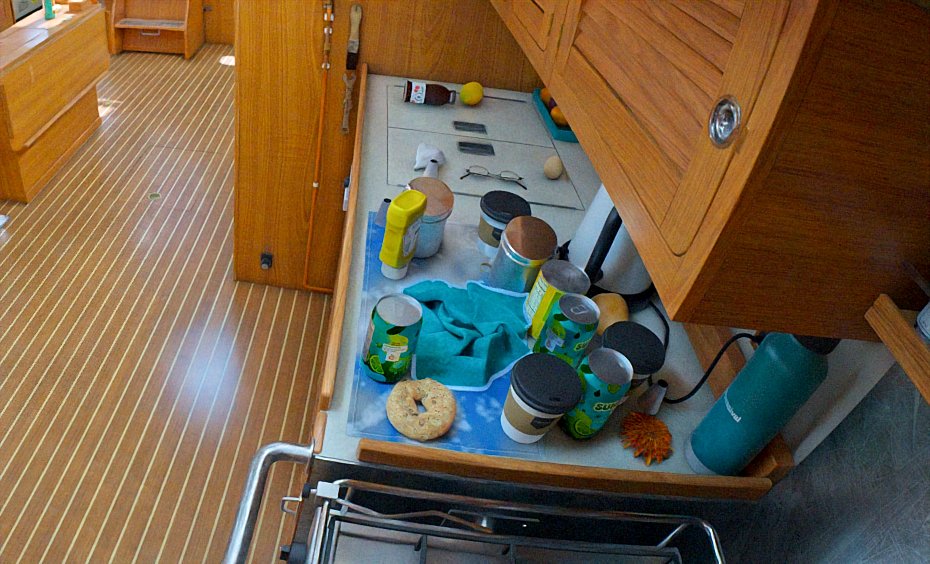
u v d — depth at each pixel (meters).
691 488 0.507
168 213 2.643
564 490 0.563
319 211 1.959
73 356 1.936
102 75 3.158
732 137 0.353
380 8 1.541
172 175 2.922
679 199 0.428
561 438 0.623
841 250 0.324
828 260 0.333
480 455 0.588
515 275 0.815
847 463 0.373
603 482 0.541
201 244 2.441
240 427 1.668
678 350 0.710
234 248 2.150
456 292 0.809
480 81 1.555
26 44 2.549
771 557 0.435
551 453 0.608
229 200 2.712
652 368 0.587
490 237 0.908
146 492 1.493
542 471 0.559
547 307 0.737
